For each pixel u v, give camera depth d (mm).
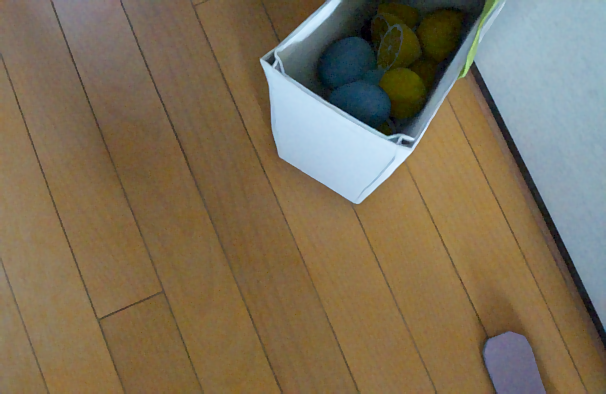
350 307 720
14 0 769
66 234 725
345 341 713
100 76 756
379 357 712
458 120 760
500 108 731
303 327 715
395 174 746
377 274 726
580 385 712
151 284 718
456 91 764
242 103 755
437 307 722
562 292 729
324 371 708
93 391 697
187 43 765
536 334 720
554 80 586
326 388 705
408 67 700
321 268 726
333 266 727
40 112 747
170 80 757
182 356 706
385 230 735
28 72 754
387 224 736
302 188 740
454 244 734
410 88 592
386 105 584
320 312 718
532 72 621
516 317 723
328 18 449
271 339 712
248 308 717
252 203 736
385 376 708
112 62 759
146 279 719
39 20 765
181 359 706
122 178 736
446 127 757
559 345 719
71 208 729
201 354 707
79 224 727
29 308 710
